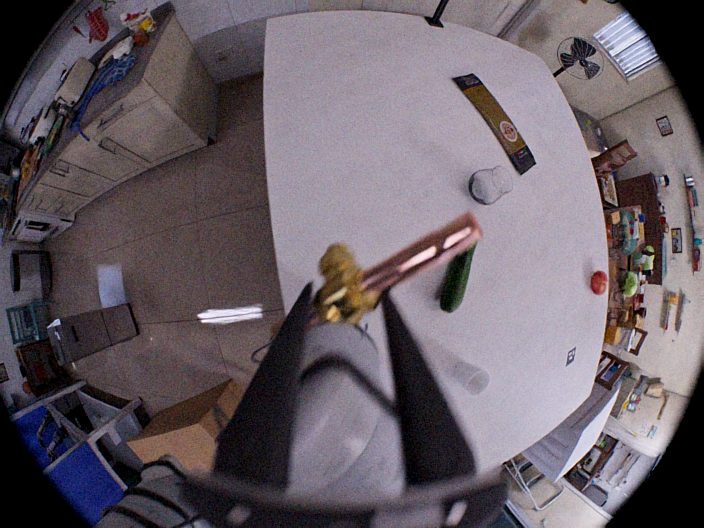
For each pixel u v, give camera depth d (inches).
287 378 3.72
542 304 21.76
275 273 53.35
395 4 33.64
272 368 3.86
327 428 3.82
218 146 52.45
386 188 20.44
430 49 21.17
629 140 44.70
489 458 21.33
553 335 21.98
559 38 25.25
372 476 3.65
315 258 19.94
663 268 31.27
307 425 3.75
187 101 35.67
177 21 21.42
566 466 23.95
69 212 40.76
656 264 36.40
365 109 20.41
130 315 48.12
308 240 19.92
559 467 25.60
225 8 24.58
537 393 21.85
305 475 3.29
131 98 21.35
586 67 20.88
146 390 49.41
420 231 20.62
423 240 4.37
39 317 35.33
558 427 33.91
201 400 46.33
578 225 22.57
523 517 24.75
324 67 20.17
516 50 22.71
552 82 23.26
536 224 21.75
